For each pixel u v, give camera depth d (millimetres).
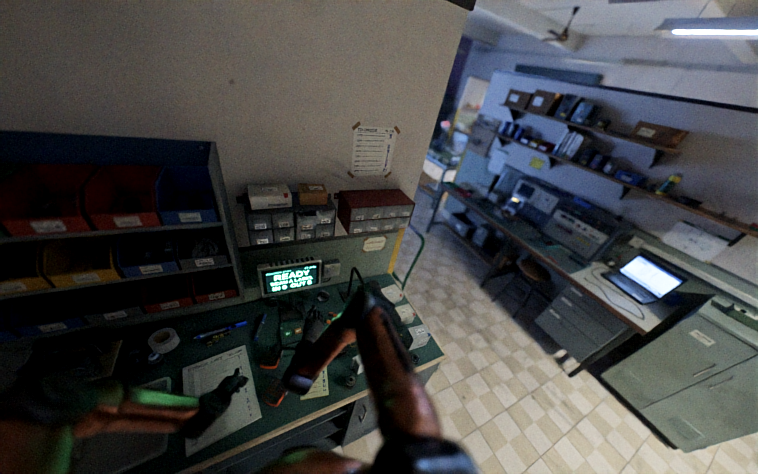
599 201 2362
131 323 1006
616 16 4288
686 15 3672
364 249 1341
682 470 1739
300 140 860
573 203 2297
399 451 282
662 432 1842
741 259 1708
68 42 533
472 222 3593
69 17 515
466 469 289
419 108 982
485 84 6979
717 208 1768
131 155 685
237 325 1087
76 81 570
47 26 510
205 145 745
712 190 1777
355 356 989
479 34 7285
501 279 3128
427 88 946
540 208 2564
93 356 821
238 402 854
